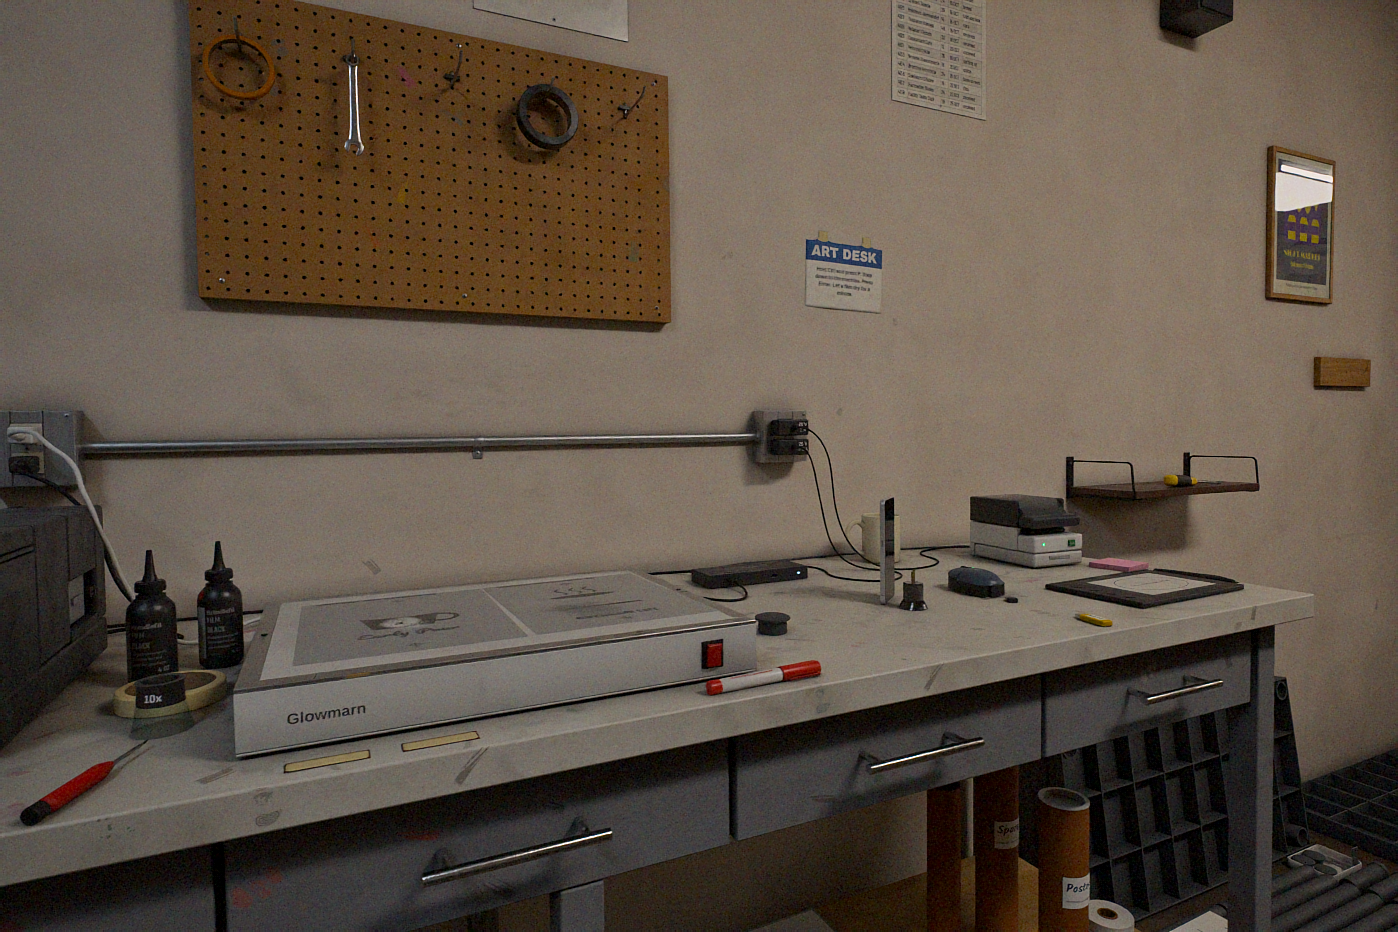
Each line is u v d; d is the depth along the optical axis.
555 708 0.766
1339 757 2.597
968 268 1.827
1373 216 2.600
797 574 1.408
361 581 1.273
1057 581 1.364
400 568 1.299
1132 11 2.053
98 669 0.914
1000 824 1.420
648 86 1.441
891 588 1.239
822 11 1.632
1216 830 2.040
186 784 0.608
